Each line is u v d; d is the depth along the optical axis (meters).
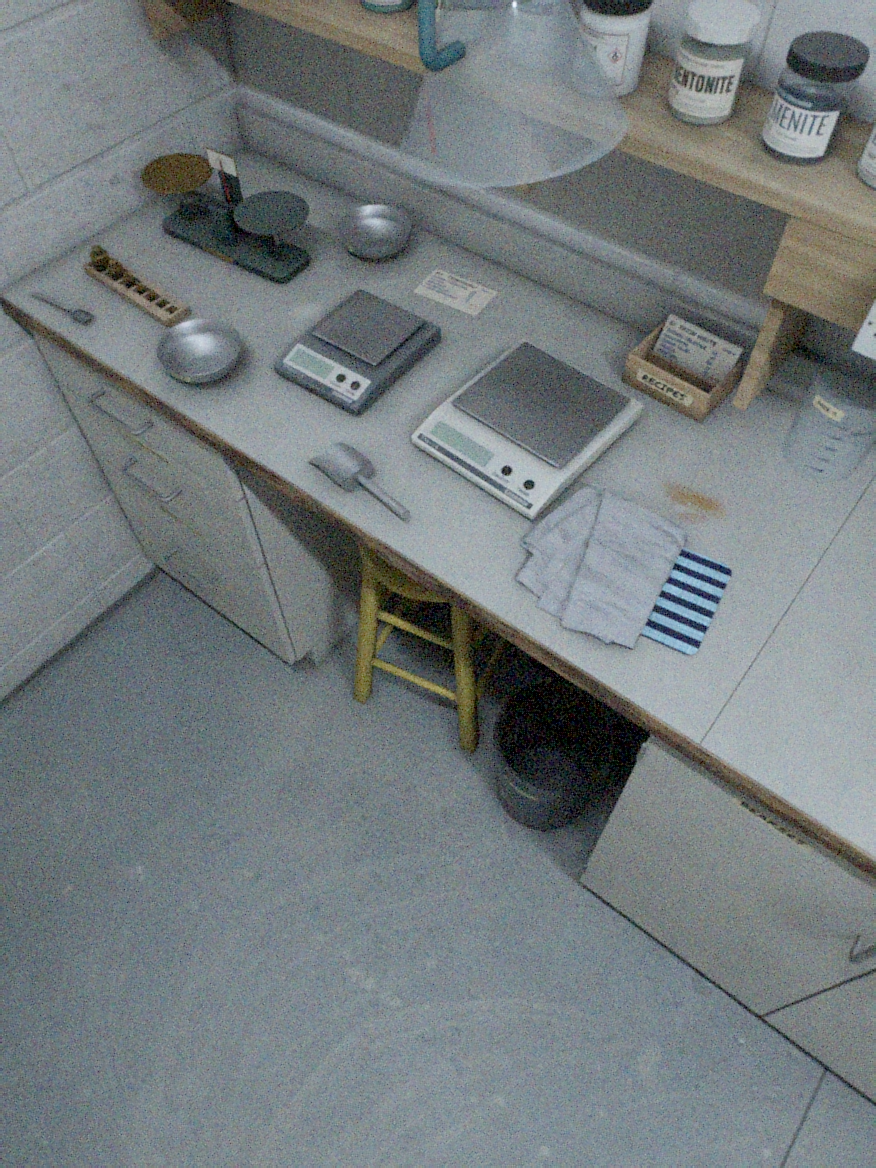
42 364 1.606
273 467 1.223
